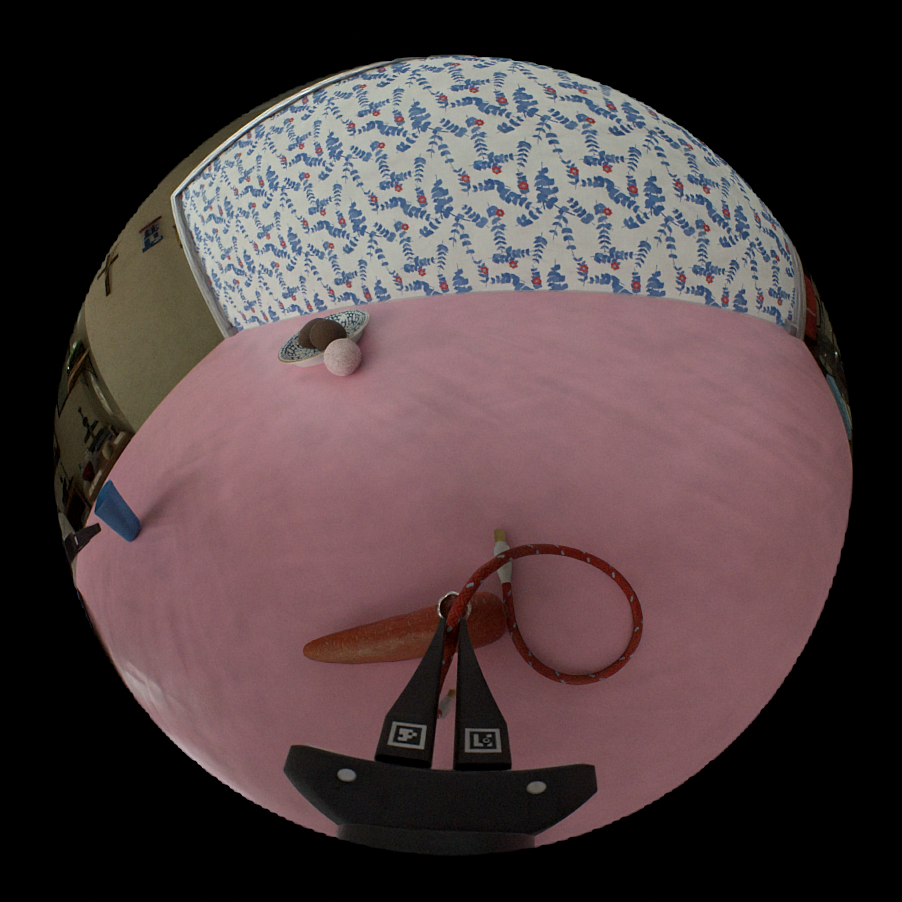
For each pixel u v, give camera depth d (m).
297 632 0.255
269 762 0.163
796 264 0.252
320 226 0.619
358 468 0.379
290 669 0.231
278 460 0.422
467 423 0.392
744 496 0.245
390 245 0.626
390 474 0.362
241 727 0.187
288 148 0.453
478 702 0.111
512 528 0.289
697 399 0.341
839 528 0.151
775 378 0.332
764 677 0.123
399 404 0.444
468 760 0.080
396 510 0.328
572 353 0.447
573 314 0.527
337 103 0.351
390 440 0.399
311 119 0.386
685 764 0.104
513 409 0.392
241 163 0.474
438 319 0.604
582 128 0.330
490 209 0.516
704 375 0.366
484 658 0.219
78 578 0.339
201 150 0.721
